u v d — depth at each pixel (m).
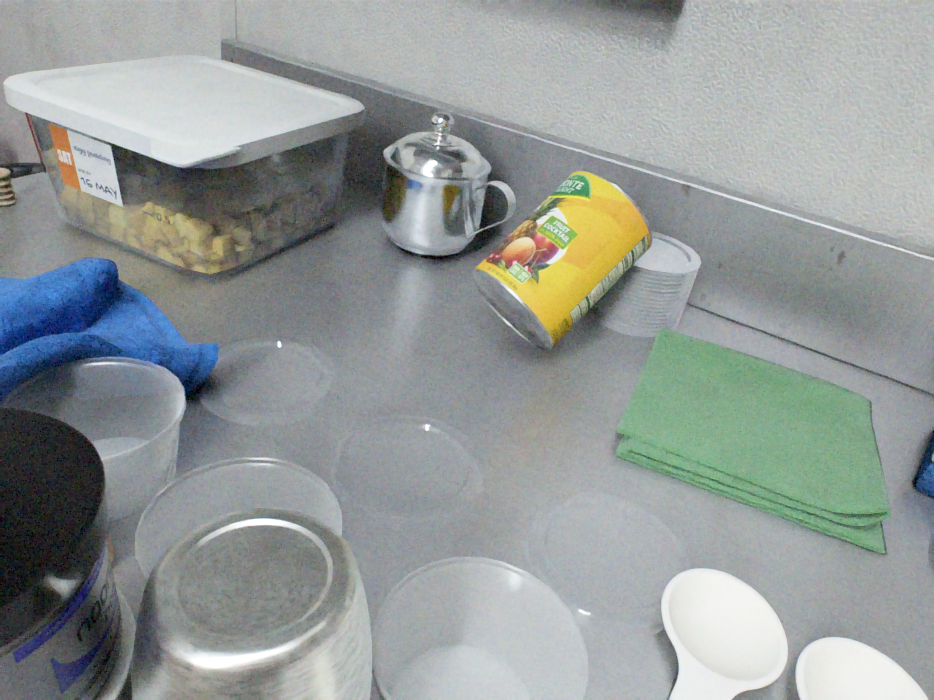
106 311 0.430
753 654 0.288
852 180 0.501
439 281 0.547
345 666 0.175
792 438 0.420
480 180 0.545
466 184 0.534
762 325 0.555
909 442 0.455
